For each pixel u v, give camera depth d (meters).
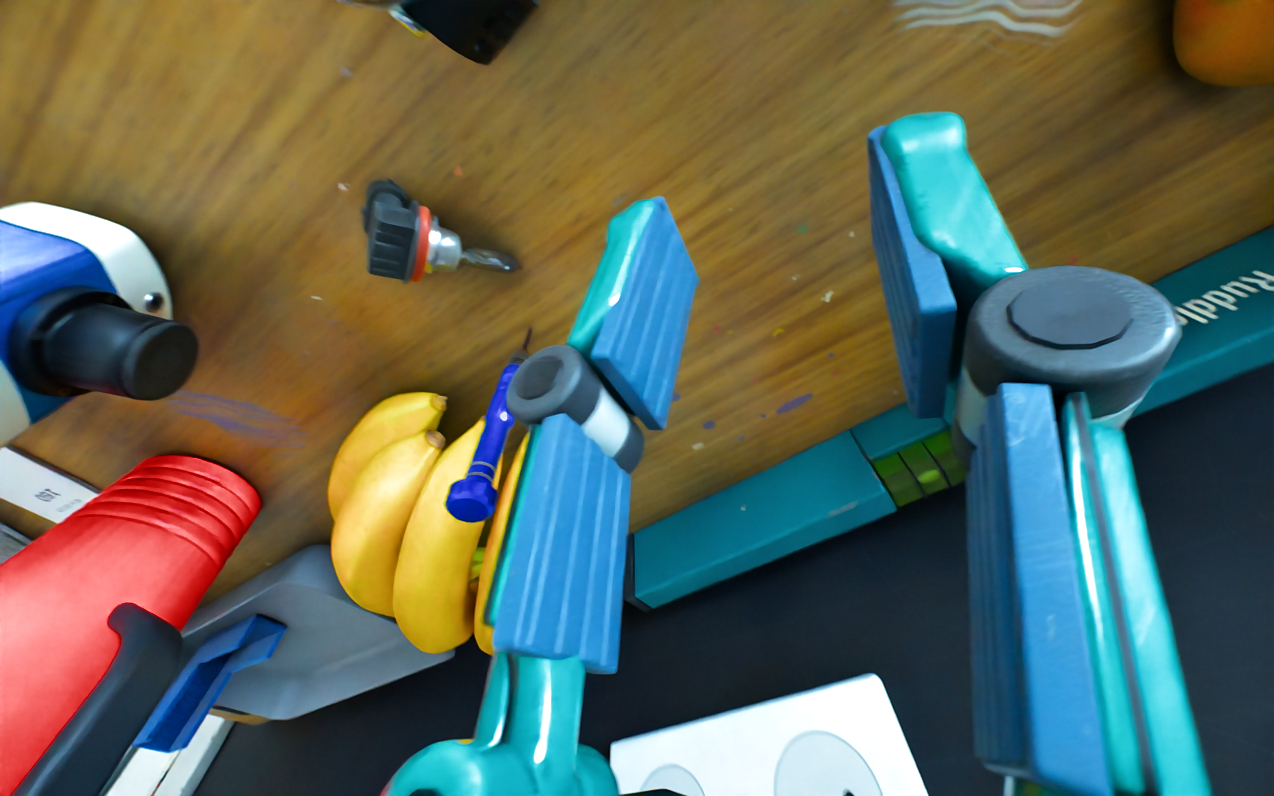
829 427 0.266
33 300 0.145
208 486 0.254
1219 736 0.154
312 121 0.163
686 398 0.249
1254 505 0.184
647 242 0.084
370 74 0.155
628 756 0.258
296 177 0.174
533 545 0.052
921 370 0.057
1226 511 0.187
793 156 0.175
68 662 0.183
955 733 0.192
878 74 0.160
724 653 0.273
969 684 0.200
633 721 0.279
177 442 0.256
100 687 0.172
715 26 0.150
